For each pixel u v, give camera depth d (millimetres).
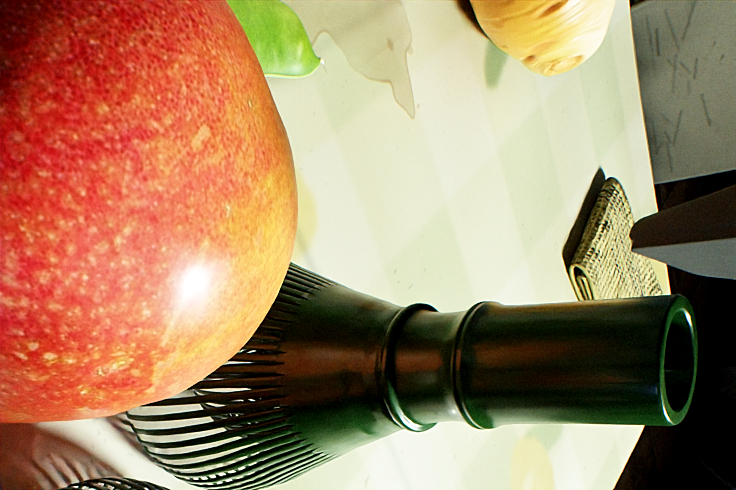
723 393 3468
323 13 204
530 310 119
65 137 79
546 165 310
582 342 110
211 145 89
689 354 115
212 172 90
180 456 161
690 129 2278
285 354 142
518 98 288
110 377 100
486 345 120
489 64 270
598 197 345
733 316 3539
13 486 151
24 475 153
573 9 235
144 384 103
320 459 157
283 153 103
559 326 113
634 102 376
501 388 120
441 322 130
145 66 81
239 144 93
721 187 3205
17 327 88
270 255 104
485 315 123
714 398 3414
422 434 260
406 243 242
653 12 2141
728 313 3467
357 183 222
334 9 208
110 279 87
